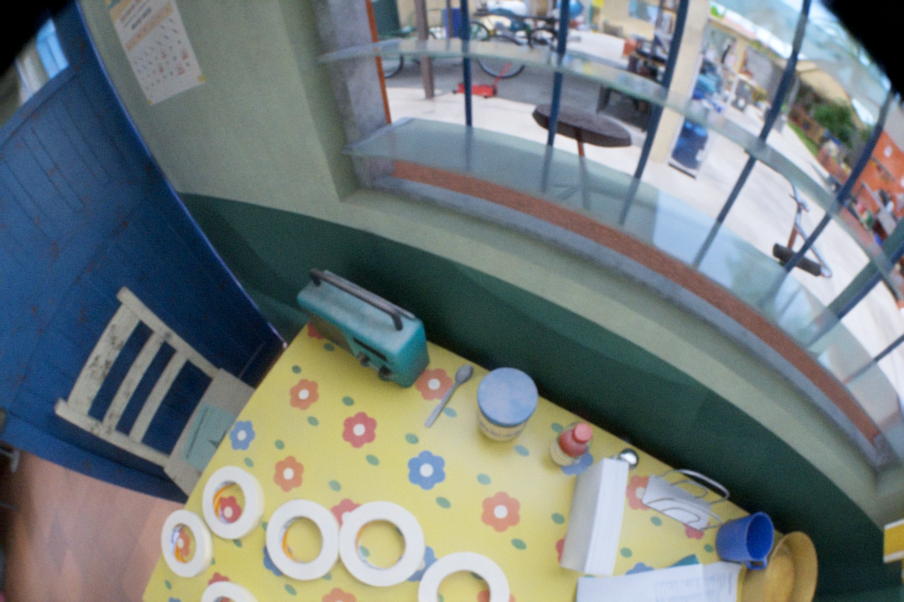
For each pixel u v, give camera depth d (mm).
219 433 914
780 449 341
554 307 427
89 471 740
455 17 3976
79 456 689
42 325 458
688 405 417
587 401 574
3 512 1232
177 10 132
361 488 547
